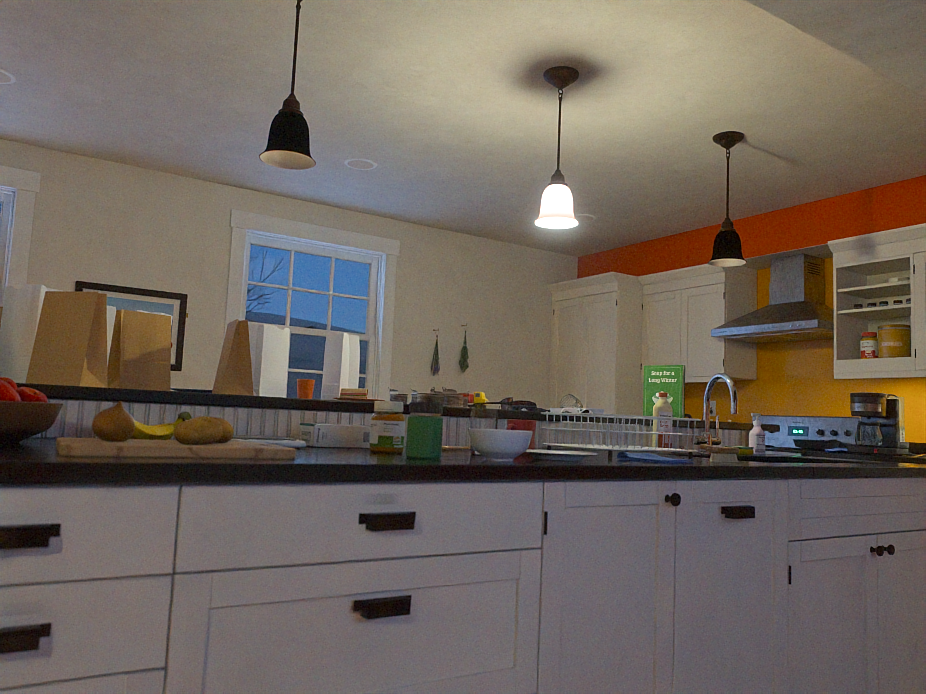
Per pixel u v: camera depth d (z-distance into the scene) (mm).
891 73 2377
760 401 5195
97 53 3088
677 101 3300
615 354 5561
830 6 2021
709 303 5218
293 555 1311
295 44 2454
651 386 3404
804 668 2108
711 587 1916
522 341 6055
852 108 3293
